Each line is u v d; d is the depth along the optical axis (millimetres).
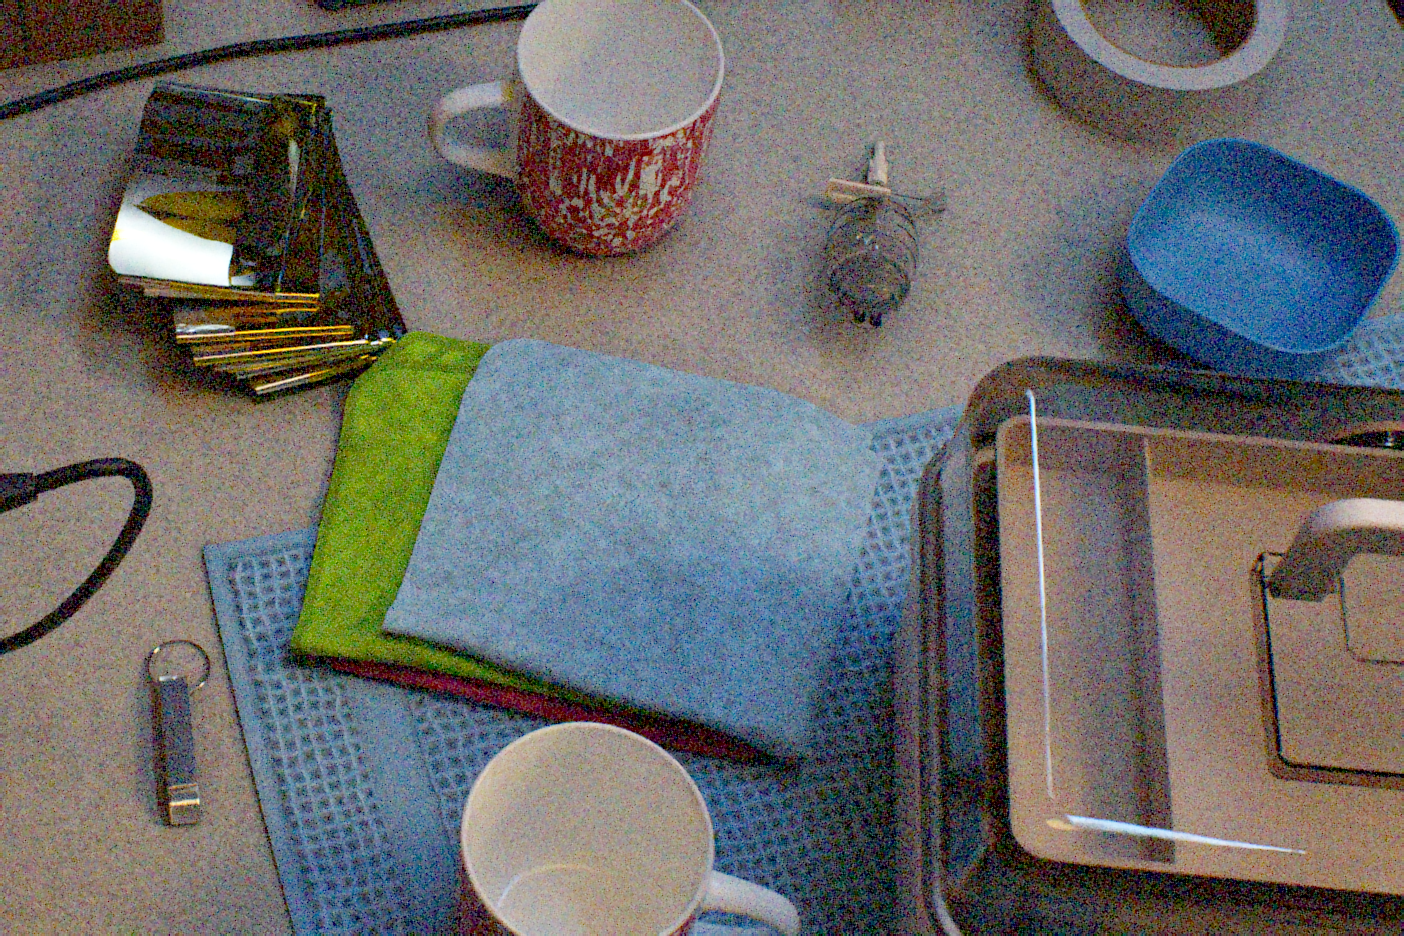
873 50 1204
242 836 981
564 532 1030
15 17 1152
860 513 1056
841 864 981
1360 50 1215
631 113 1158
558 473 1045
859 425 1089
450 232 1138
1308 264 1134
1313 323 1117
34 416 1079
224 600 1033
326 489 1065
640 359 1106
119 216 1090
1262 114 1192
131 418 1080
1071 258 1143
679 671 995
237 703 1008
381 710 1009
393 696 1013
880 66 1199
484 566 1022
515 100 1083
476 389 1074
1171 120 1166
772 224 1147
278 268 1069
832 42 1206
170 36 1193
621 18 1117
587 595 1015
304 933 959
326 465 1071
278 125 1114
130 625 1028
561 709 1003
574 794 950
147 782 992
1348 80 1205
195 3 1205
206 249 1079
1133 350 1117
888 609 1041
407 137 1166
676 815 920
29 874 970
